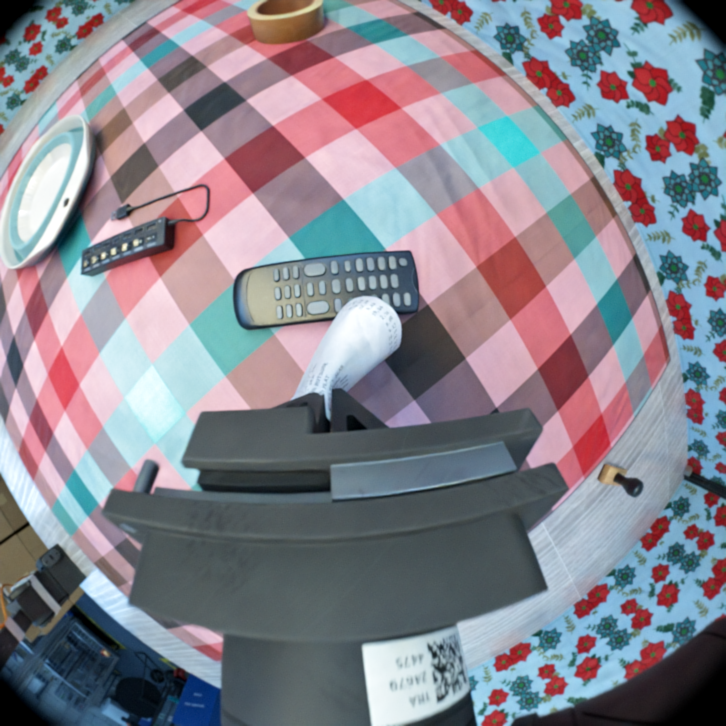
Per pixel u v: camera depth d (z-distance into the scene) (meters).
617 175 0.233
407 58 0.222
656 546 0.277
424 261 0.250
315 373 0.114
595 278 0.261
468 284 0.254
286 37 0.198
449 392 0.263
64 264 0.224
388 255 0.227
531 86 0.231
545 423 0.273
